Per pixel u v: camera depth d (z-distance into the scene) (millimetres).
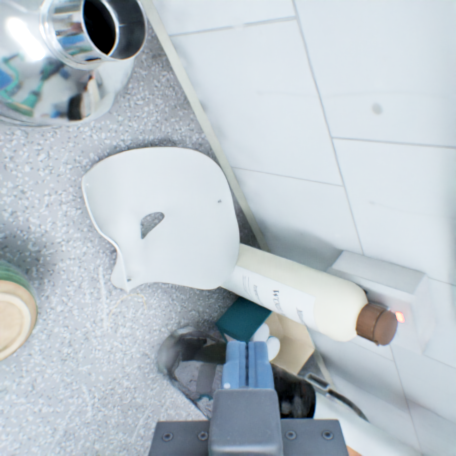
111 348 424
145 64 384
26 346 364
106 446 447
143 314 443
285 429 176
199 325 505
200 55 377
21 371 366
